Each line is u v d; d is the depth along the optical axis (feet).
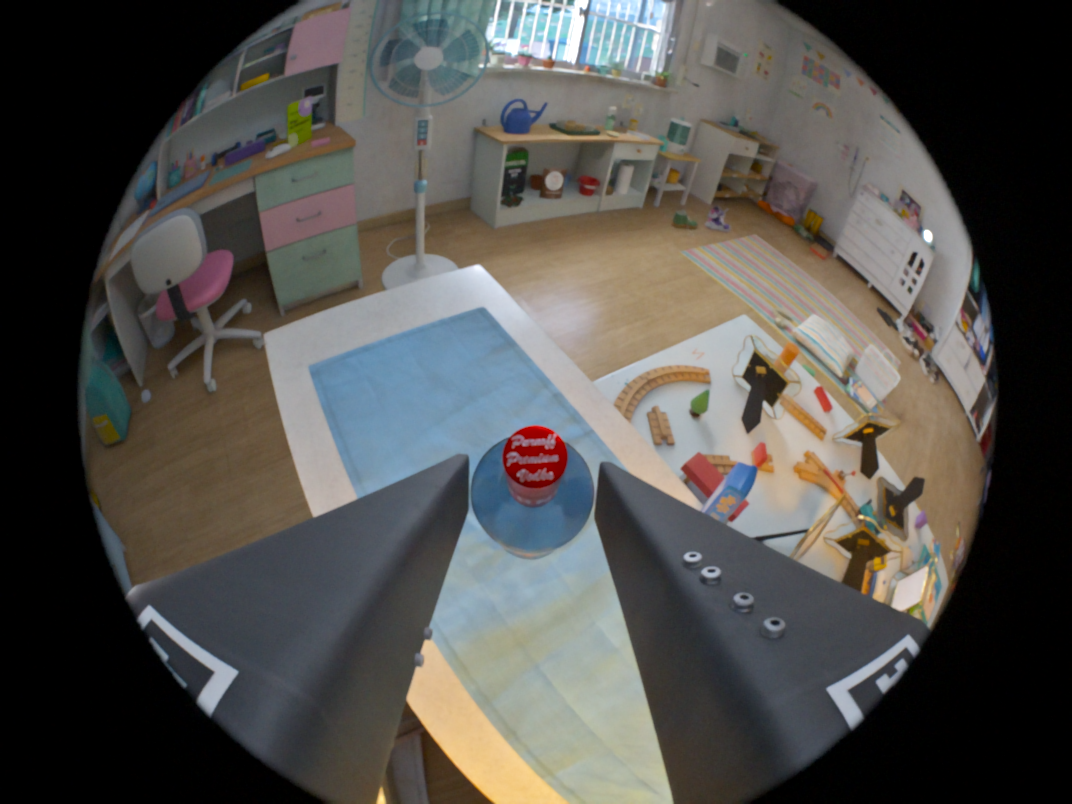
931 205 6.834
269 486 3.826
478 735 0.852
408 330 1.804
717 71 8.452
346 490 1.286
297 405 1.466
